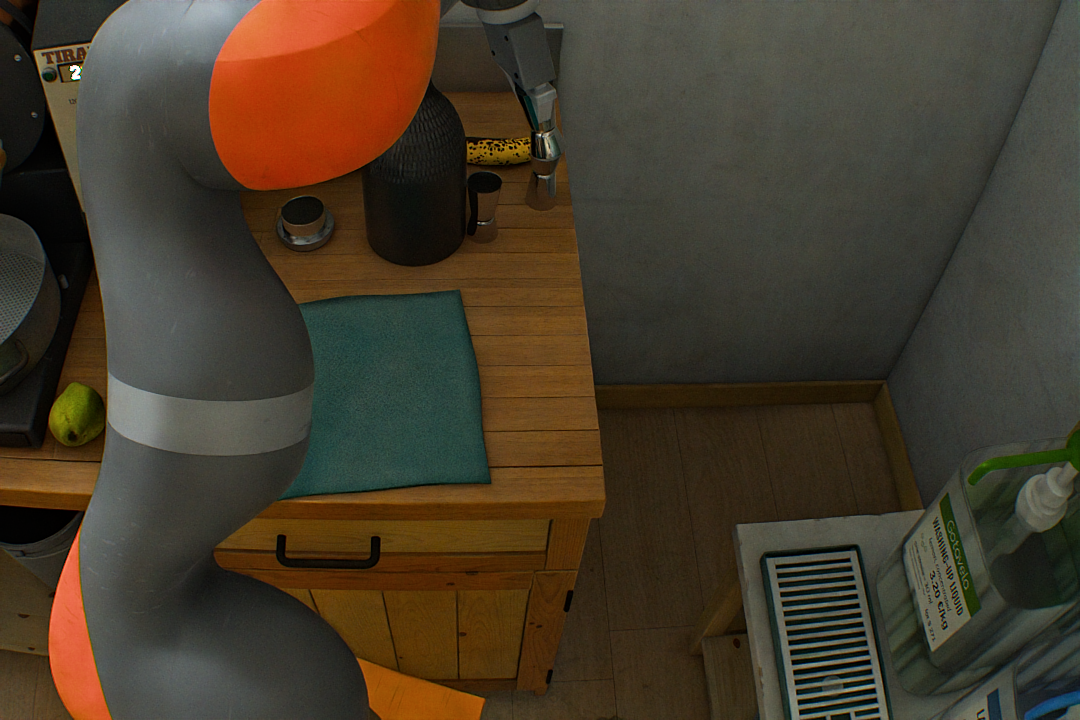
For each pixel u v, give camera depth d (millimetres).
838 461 1992
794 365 1981
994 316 1554
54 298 989
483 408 1021
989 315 1572
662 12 1288
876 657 1214
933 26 1295
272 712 551
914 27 1299
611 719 1613
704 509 1906
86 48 838
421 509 953
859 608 1265
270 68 458
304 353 556
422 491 952
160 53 472
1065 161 1288
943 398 1759
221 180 512
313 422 991
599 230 1638
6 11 844
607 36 1320
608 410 2051
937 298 1784
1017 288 1469
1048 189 1348
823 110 1436
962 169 1538
